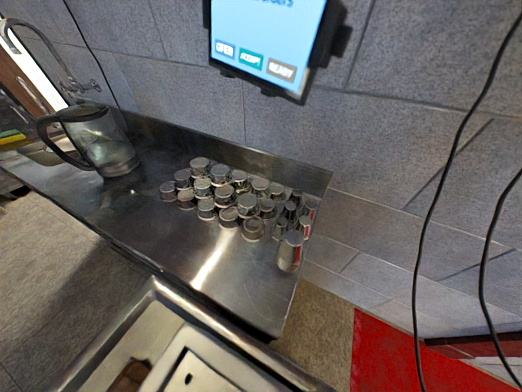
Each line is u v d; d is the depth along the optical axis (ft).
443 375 2.974
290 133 1.763
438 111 1.173
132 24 1.747
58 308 3.326
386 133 1.391
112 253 4.174
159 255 1.452
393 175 1.583
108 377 1.006
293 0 0.724
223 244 1.563
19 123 4.743
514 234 1.461
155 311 1.251
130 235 1.570
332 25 0.667
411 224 1.833
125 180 2.106
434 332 3.024
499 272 1.745
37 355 2.852
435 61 1.038
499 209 1.043
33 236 4.363
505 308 2.006
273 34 0.831
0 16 2.575
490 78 0.886
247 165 2.247
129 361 1.049
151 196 1.939
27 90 2.328
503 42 0.833
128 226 1.638
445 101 1.129
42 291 3.513
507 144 1.132
